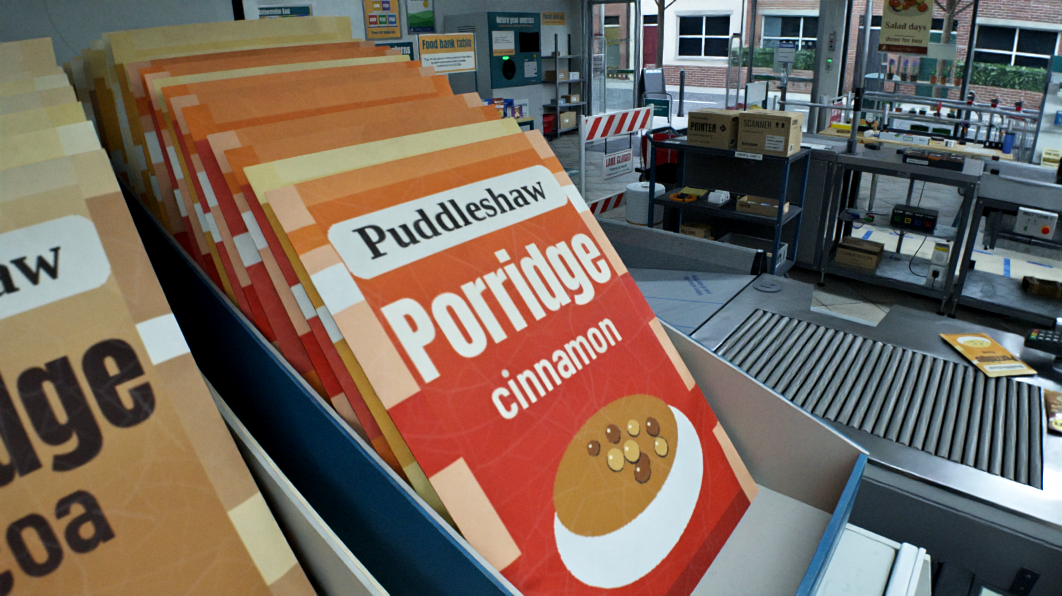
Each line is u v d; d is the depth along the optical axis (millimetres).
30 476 107
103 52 232
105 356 124
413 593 171
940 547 806
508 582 136
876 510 860
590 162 7445
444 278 177
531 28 7432
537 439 171
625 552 174
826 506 216
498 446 163
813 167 3437
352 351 155
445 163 201
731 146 3354
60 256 123
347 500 178
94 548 112
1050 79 3795
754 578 191
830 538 165
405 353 159
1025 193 2758
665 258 1689
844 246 3602
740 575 193
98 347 123
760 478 232
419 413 155
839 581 190
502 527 154
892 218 3346
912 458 835
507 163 219
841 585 188
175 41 231
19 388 110
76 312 122
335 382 176
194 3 343
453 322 172
